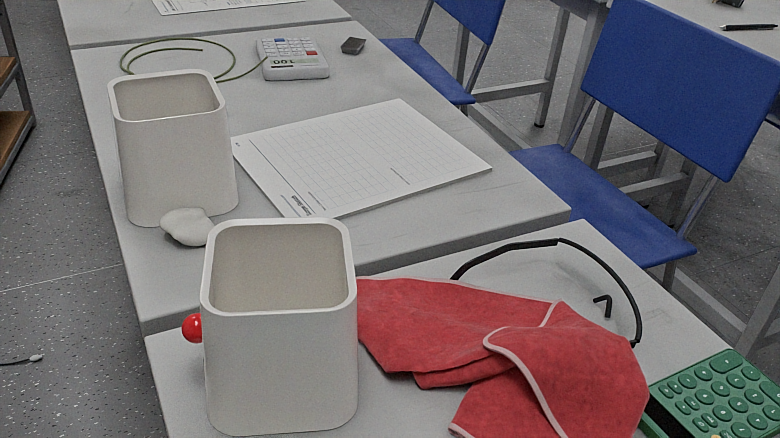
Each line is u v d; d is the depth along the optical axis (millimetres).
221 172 721
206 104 783
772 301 1332
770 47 1302
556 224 810
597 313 661
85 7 1225
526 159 1459
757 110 1120
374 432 532
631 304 614
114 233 1866
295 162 836
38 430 1349
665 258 1216
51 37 2912
